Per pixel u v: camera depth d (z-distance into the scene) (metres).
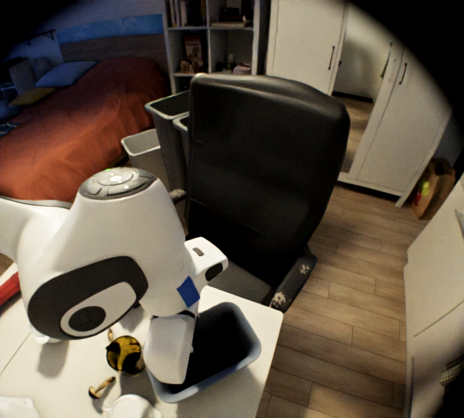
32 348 0.601
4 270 1.691
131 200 0.200
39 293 0.189
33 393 0.530
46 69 2.702
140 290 0.237
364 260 1.606
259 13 1.451
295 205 0.752
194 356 0.578
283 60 1.502
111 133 1.891
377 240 1.708
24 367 0.569
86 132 1.704
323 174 0.651
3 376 0.552
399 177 1.736
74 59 2.575
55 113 1.974
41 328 0.201
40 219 0.253
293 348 1.281
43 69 2.679
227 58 2.019
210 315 0.510
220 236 0.999
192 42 1.854
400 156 1.625
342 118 0.543
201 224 1.029
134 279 0.226
